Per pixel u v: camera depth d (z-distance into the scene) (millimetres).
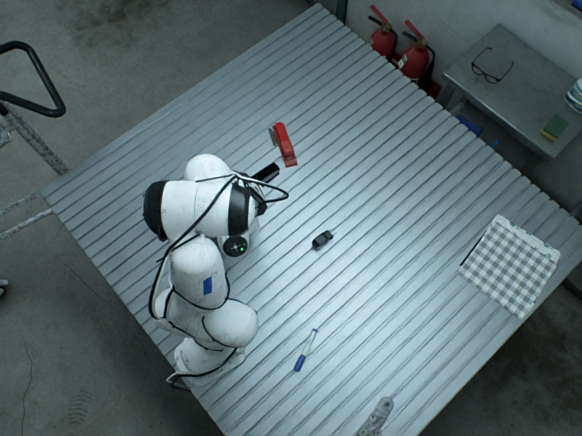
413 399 1418
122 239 1597
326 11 1978
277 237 1605
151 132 1753
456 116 2476
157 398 2190
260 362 1465
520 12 2003
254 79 1846
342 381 1435
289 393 1432
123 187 1669
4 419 2151
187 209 917
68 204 1643
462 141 1751
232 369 1456
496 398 2203
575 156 2283
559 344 2297
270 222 1637
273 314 1510
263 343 1486
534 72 2009
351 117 1785
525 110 1937
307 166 1706
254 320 1141
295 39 1921
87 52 2928
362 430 1333
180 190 928
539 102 1953
